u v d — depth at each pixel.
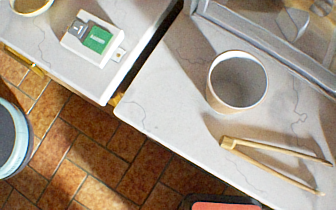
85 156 1.410
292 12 0.581
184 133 0.534
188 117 0.541
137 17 0.557
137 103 0.548
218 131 0.534
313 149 0.521
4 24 0.563
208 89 0.455
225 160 0.521
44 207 1.353
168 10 0.585
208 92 0.464
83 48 0.522
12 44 0.552
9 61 1.537
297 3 0.665
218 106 0.464
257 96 0.462
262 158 0.520
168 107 0.546
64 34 0.530
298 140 0.526
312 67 0.557
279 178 0.511
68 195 1.367
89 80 0.529
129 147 1.417
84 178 1.387
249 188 0.508
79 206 1.354
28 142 1.335
